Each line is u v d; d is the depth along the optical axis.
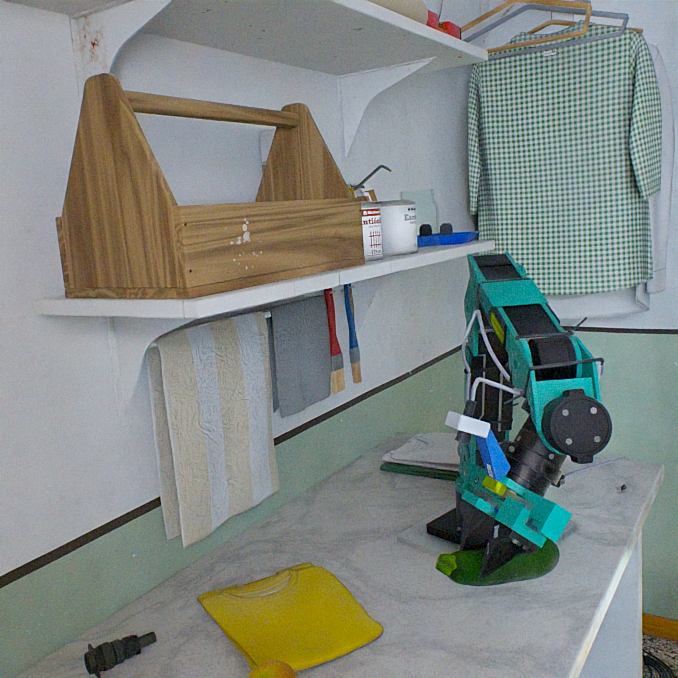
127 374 1.023
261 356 1.208
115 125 0.794
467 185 2.126
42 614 0.937
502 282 0.935
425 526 1.208
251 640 0.908
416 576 1.072
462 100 2.077
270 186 1.157
